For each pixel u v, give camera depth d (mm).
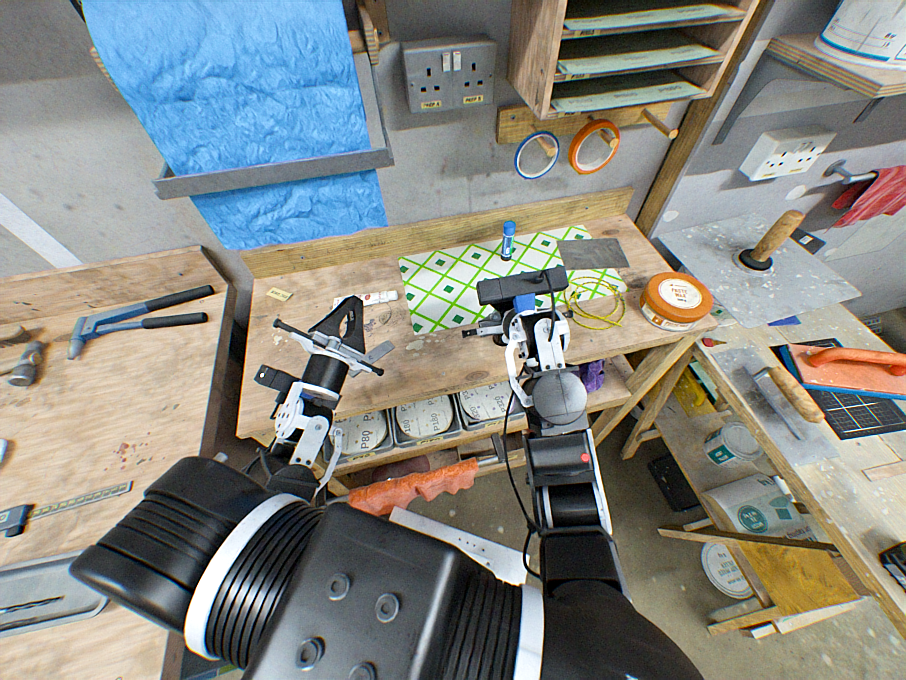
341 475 1000
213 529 243
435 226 811
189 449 587
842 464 713
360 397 636
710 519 1118
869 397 792
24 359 664
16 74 475
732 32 504
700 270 817
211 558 238
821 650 1109
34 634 453
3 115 504
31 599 472
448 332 715
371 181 504
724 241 872
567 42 551
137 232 679
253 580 216
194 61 372
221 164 444
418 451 933
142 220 664
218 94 396
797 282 791
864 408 777
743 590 1196
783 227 732
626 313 735
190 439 597
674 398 1338
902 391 769
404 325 727
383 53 552
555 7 431
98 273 705
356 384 651
